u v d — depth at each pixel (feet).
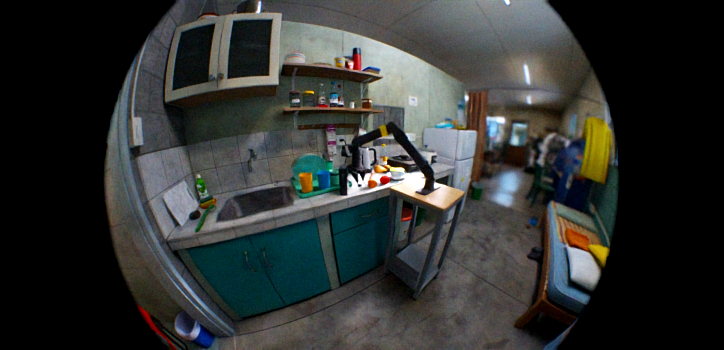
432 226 5.565
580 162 2.565
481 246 4.387
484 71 7.903
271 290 2.395
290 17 3.893
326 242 2.878
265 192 3.134
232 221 1.885
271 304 2.462
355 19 4.571
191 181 2.283
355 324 2.533
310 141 3.691
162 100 1.173
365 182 3.501
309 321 2.530
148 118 0.896
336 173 3.149
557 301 0.921
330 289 3.403
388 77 4.507
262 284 2.264
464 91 7.392
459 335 1.955
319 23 4.647
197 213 1.825
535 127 12.746
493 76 8.241
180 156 1.910
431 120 6.249
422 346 1.932
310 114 3.634
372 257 3.716
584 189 2.828
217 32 1.343
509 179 11.132
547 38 1.901
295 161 3.133
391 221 3.218
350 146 2.977
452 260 4.058
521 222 5.162
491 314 2.145
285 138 3.447
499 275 3.099
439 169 4.527
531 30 2.185
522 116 13.986
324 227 2.760
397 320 2.574
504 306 2.188
